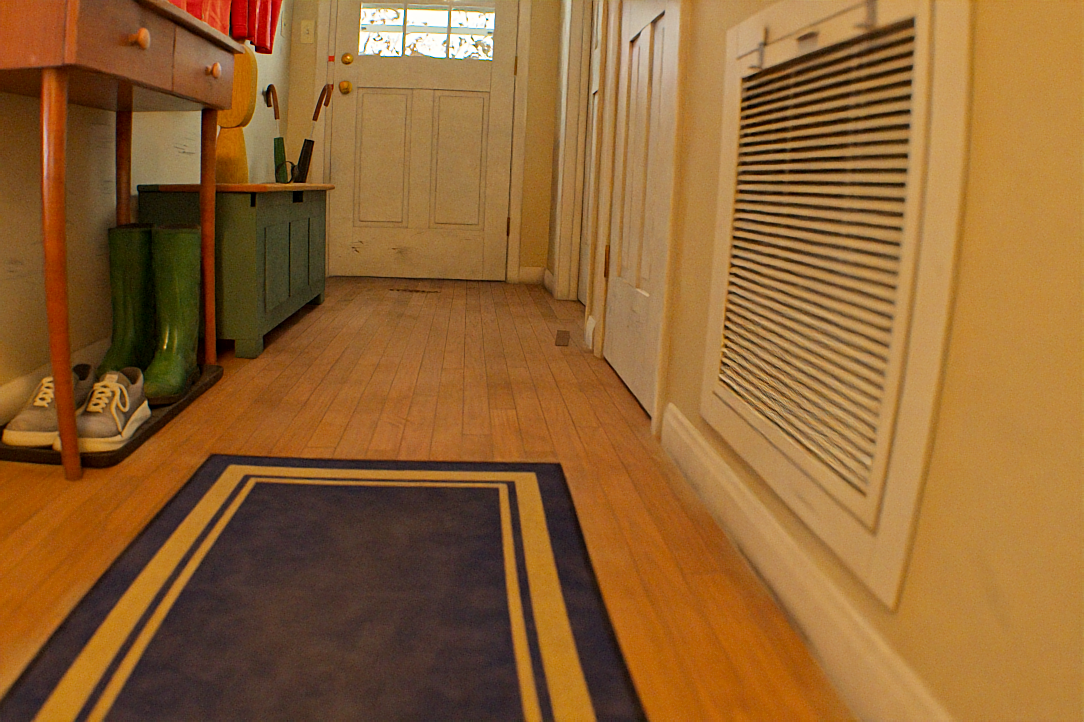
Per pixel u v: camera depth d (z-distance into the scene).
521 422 1.528
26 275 1.321
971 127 0.538
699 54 1.272
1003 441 0.496
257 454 1.254
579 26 3.031
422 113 3.516
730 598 0.868
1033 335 0.468
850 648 0.667
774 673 0.715
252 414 1.468
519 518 1.060
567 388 1.807
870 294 0.728
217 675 0.648
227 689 0.629
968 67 0.530
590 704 0.656
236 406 1.512
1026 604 0.451
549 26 3.494
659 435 1.477
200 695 0.615
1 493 0.980
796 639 0.777
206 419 1.414
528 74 3.529
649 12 1.648
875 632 0.643
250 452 1.260
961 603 0.526
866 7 0.678
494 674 0.696
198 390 1.536
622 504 1.142
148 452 1.214
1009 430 0.490
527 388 1.790
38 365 1.378
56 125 0.959
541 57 3.519
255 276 1.891
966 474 0.537
